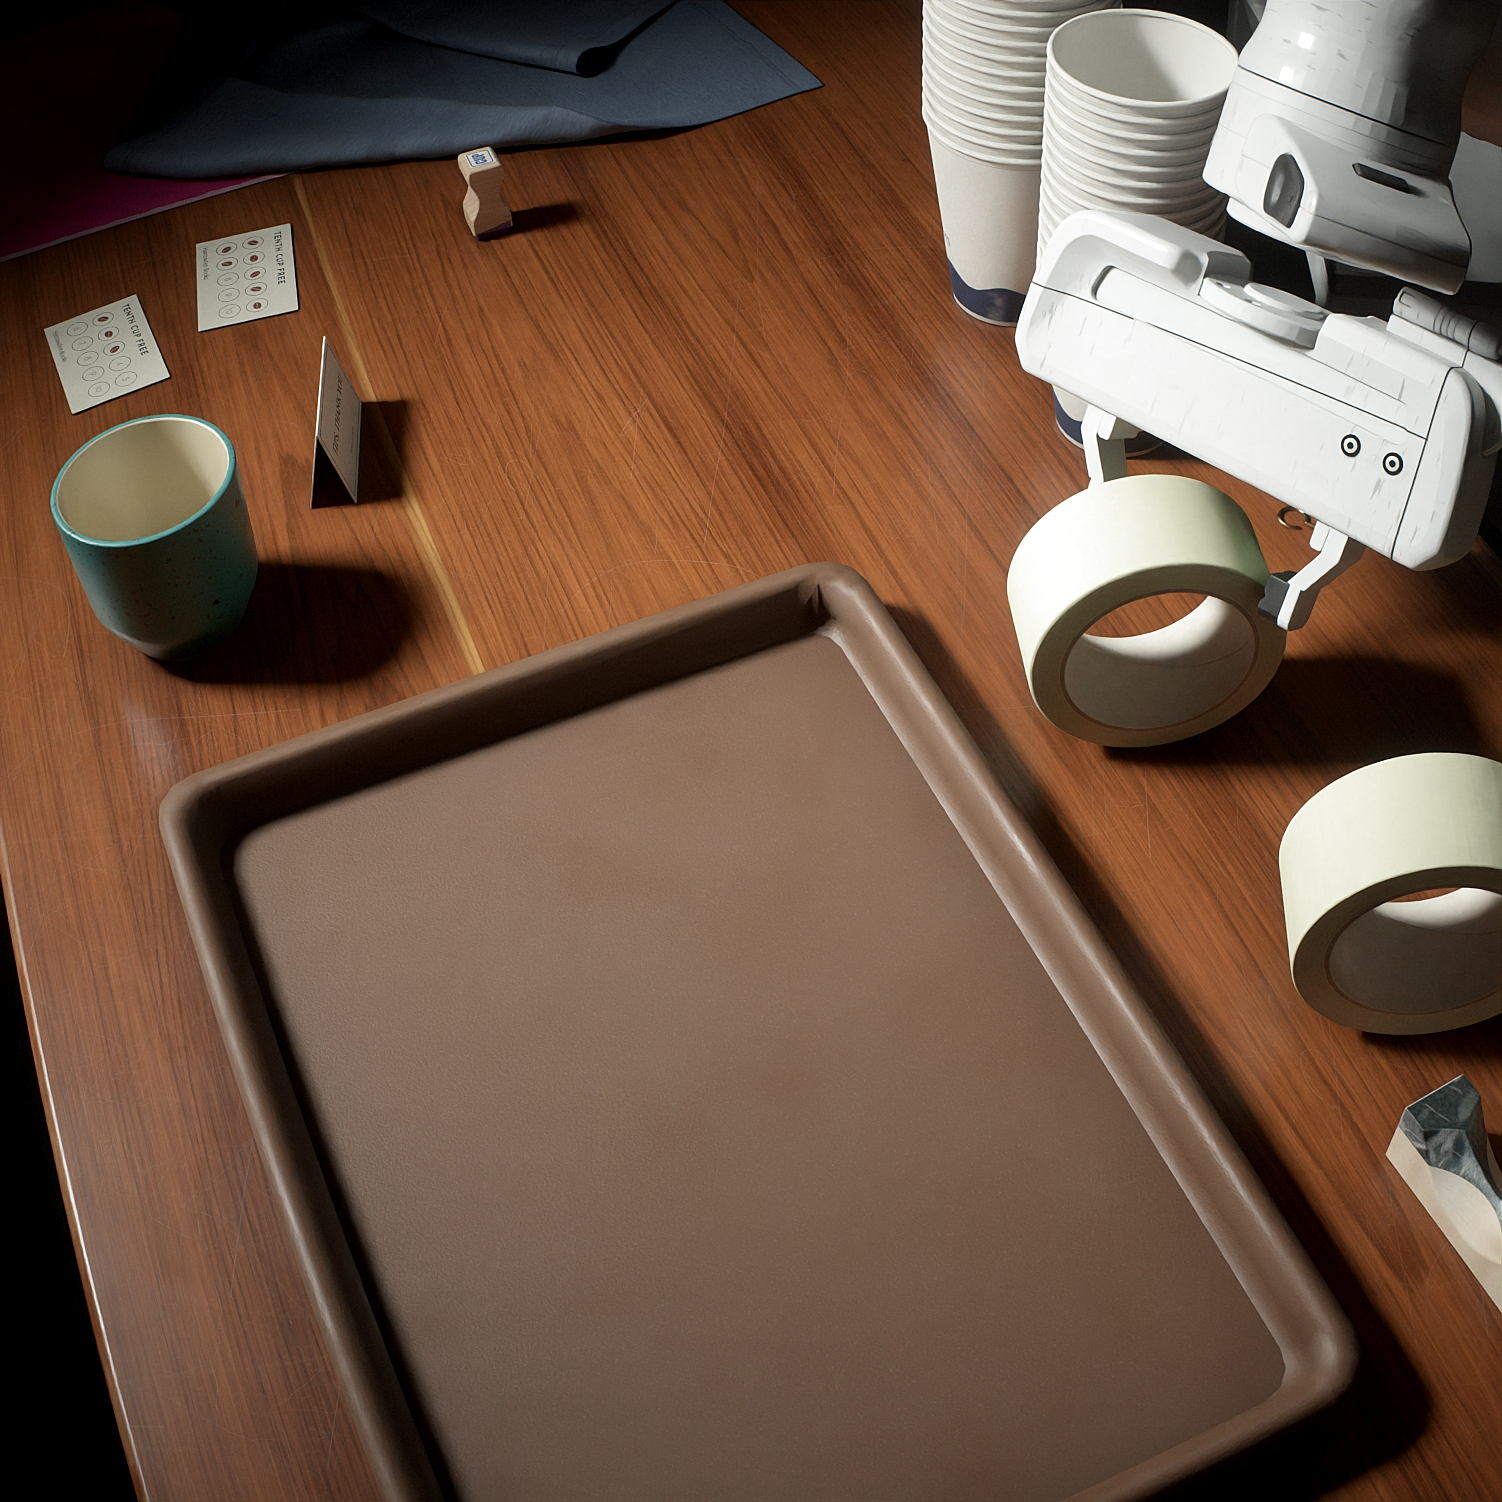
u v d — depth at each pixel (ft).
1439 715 2.734
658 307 3.381
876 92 3.814
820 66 3.887
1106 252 2.498
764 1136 2.345
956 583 2.929
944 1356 2.154
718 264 3.454
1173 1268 2.208
